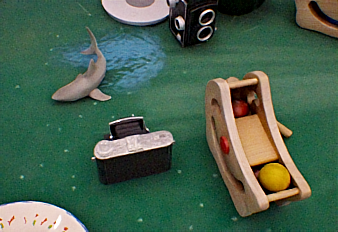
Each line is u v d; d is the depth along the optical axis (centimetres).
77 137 75.8
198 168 72.7
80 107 80.4
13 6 99.6
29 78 84.7
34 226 63.0
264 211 68.0
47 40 92.4
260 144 64.7
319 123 80.4
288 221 67.0
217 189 70.2
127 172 68.4
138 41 93.3
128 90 83.8
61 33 94.1
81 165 72.1
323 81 87.8
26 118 78.1
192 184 70.6
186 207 67.8
